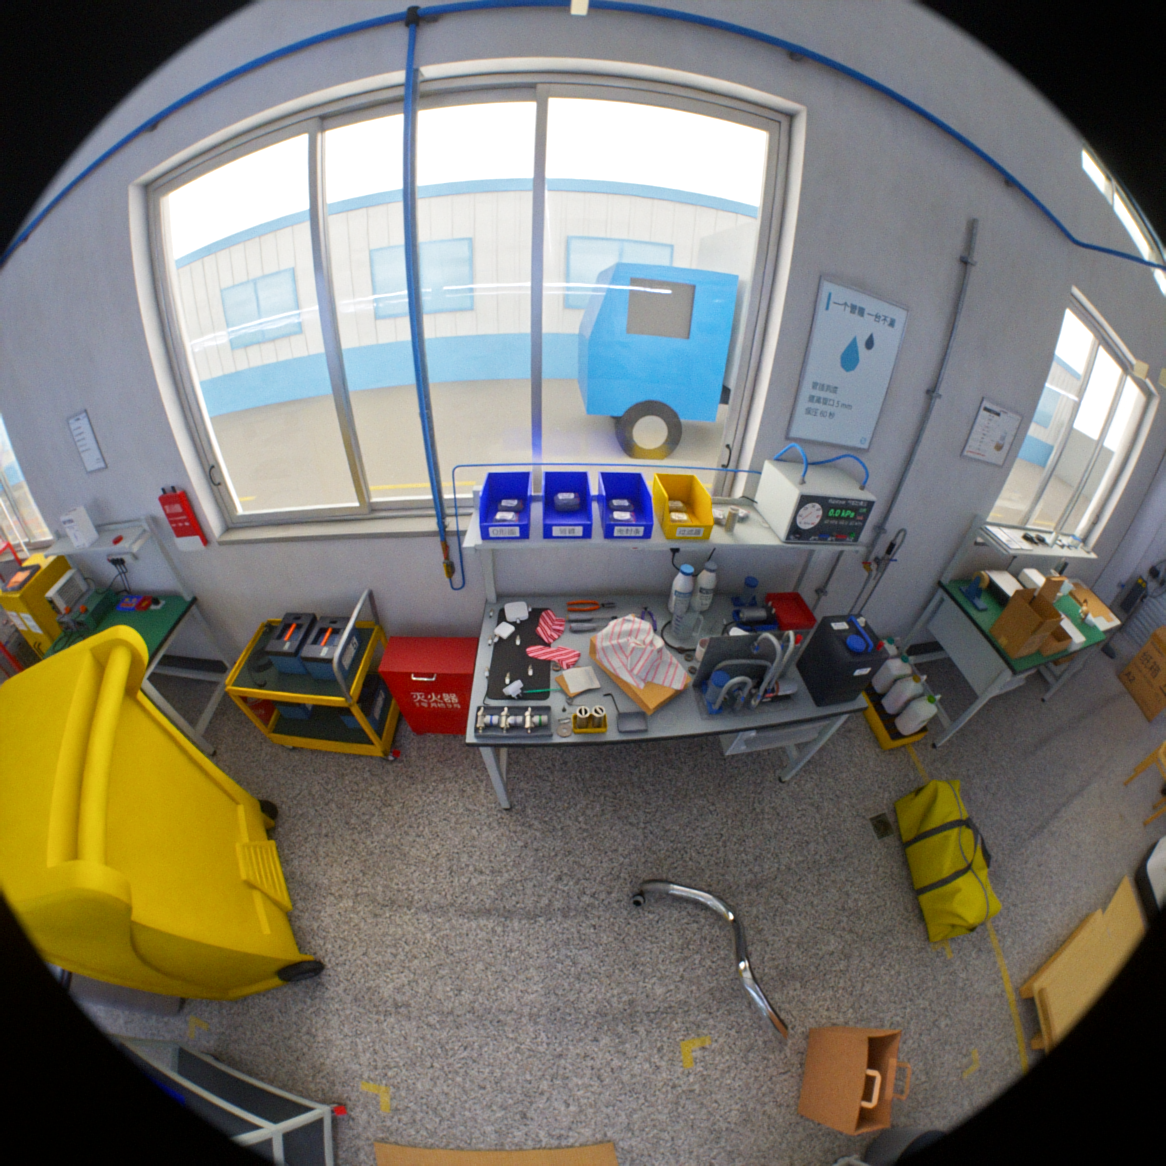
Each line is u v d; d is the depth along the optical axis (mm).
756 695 1249
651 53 544
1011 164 515
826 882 1343
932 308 1016
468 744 1172
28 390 683
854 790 1699
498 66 579
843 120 623
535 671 1404
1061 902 827
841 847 1467
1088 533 1975
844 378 1222
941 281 941
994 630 1501
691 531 1244
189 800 837
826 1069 609
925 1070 493
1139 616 2247
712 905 1286
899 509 1616
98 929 249
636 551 1677
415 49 473
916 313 1039
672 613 1676
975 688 1623
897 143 632
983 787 1563
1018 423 1291
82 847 285
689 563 1738
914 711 1755
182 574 1535
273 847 1167
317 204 808
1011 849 1213
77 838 316
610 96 699
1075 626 1559
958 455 1426
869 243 899
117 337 780
